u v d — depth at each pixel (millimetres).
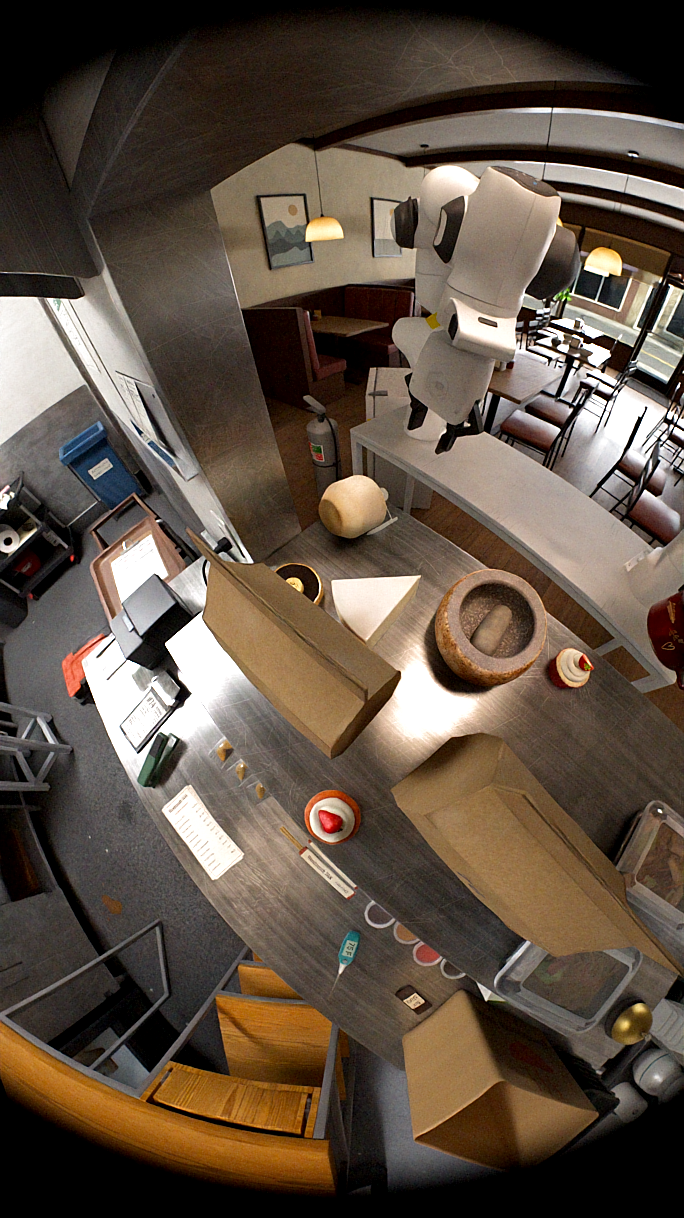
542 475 813
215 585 276
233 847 507
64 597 1991
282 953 384
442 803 206
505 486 792
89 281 193
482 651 401
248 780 584
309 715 240
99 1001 468
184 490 737
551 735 391
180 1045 266
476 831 174
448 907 287
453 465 848
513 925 168
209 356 274
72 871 1004
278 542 601
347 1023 286
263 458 438
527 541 689
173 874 1058
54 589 2052
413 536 601
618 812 309
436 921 278
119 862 1067
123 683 712
